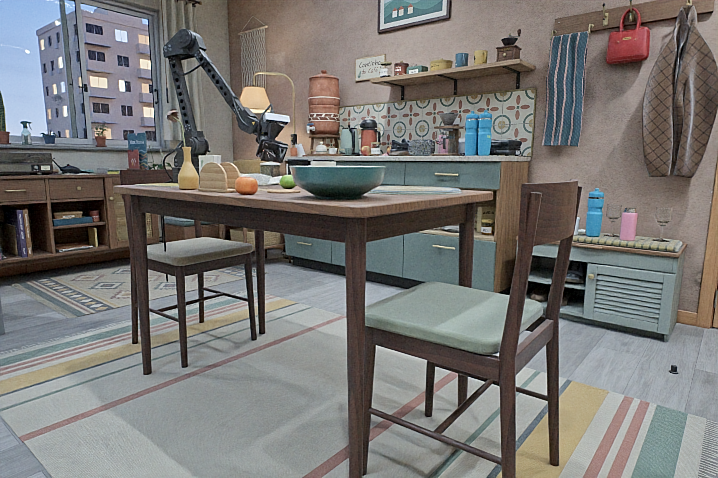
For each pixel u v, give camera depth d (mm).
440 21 3136
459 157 2650
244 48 4435
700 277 2391
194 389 1711
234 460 1306
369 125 3371
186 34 1708
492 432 1449
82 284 3152
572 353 2065
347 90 3722
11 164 3008
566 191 986
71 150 3635
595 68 2579
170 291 2995
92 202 3632
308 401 1630
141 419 1511
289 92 4148
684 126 2245
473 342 997
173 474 1246
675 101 2254
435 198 1193
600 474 1256
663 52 2264
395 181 2973
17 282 3211
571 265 2587
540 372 1869
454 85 3121
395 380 1791
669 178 2423
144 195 1544
